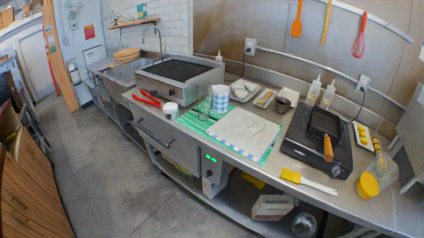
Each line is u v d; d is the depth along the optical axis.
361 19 0.426
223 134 0.583
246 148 0.528
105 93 1.641
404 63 0.345
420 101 0.270
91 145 1.651
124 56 1.408
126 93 0.851
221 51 1.074
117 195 1.190
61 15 1.250
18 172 0.456
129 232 0.940
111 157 1.539
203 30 1.056
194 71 0.807
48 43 1.356
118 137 1.803
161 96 0.815
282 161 0.487
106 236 0.863
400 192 0.284
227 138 0.566
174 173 1.206
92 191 1.167
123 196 1.193
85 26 1.713
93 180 1.267
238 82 0.959
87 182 1.233
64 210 0.917
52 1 1.078
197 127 0.616
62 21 1.321
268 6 0.710
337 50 0.610
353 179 0.397
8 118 0.631
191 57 0.906
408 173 0.339
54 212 0.667
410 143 0.304
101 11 1.797
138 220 1.038
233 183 1.149
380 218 0.248
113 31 1.825
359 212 0.294
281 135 0.590
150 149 1.181
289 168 0.462
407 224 0.169
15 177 0.396
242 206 0.995
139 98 0.756
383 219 0.240
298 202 0.944
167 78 0.725
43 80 2.726
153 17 1.258
